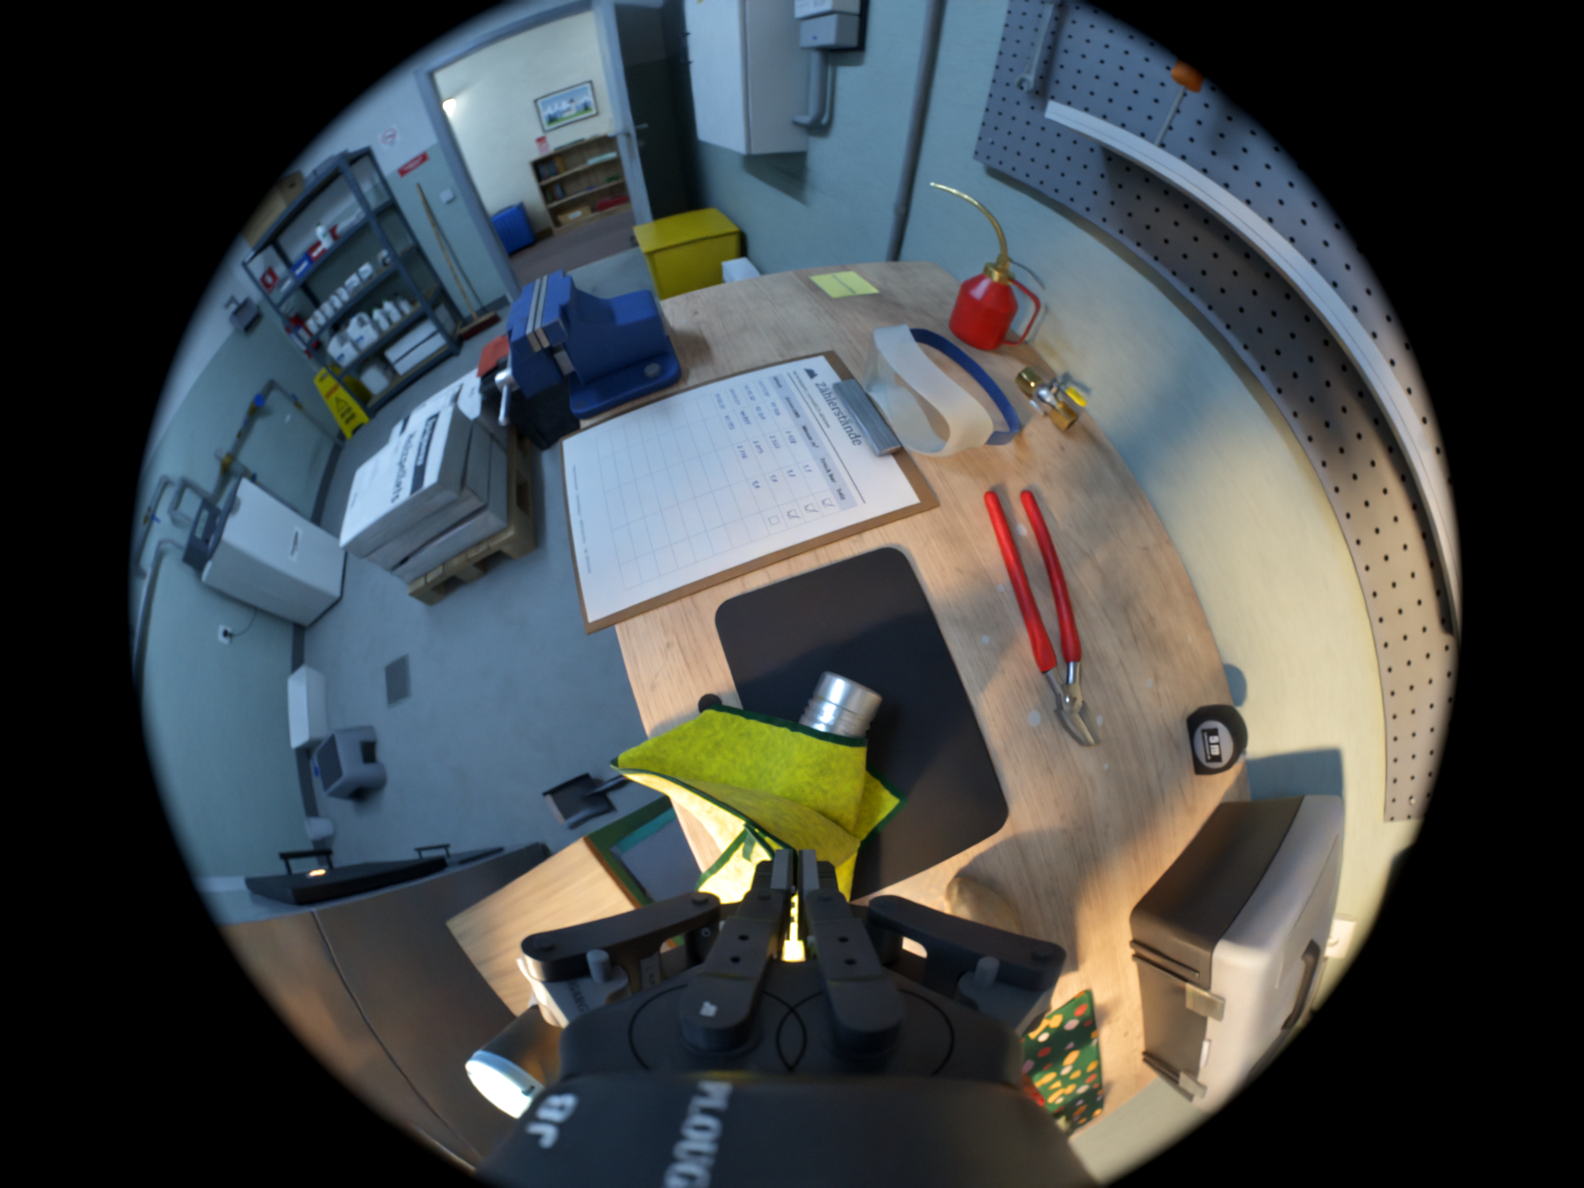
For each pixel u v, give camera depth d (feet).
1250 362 0.483
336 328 3.381
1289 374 0.365
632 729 3.617
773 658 0.956
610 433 1.173
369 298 3.551
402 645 3.769
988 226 1.193
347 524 2.459
